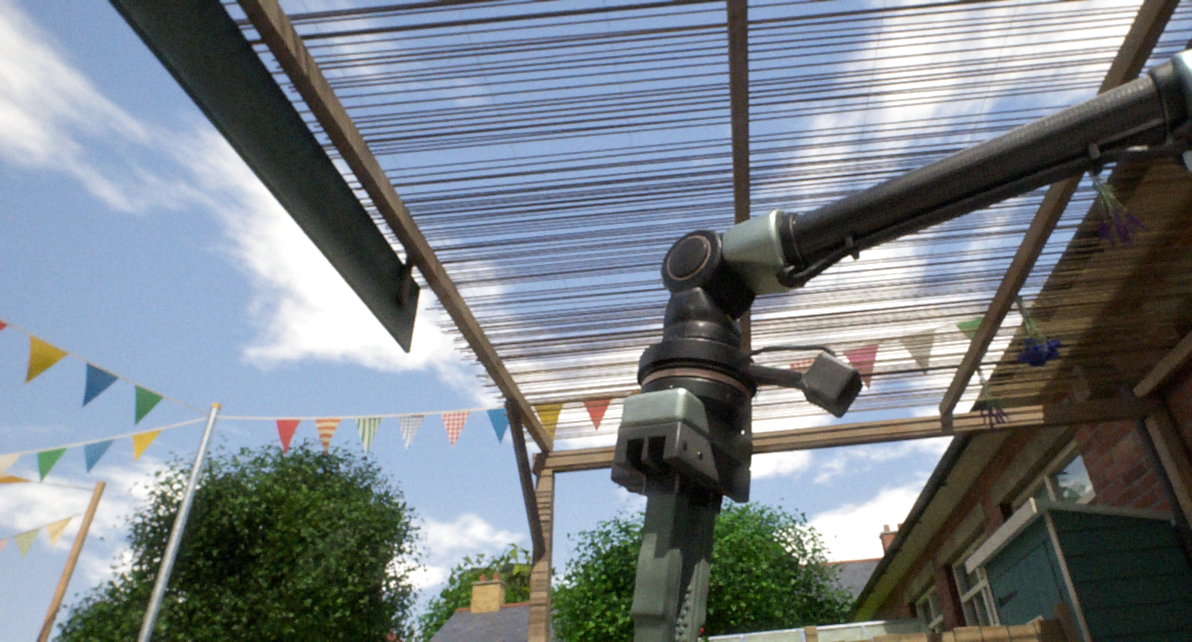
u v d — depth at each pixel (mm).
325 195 1523
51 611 3411
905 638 2804
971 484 5527
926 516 6177
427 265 1918
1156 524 2986
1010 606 3554
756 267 375
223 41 1235
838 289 2300
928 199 335
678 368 356
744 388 368
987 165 320
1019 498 4873
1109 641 2764
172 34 1114
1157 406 3023
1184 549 3007
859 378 343
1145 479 3240
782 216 381
